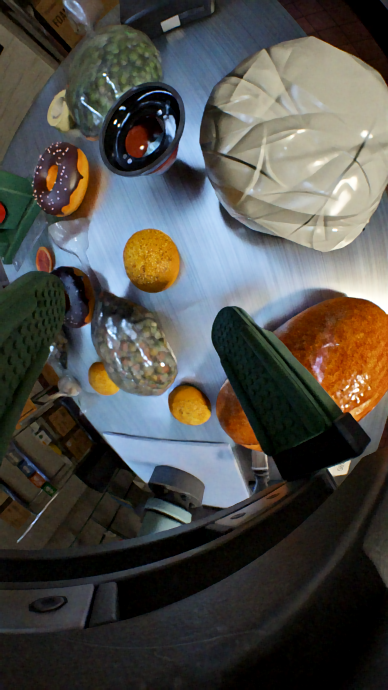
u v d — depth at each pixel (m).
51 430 2.181
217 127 0.067
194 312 0.194
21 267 0.273
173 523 0.247
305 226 0.082
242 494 0.315
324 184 0.061
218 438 0.268
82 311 0.208
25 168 0.184
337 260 0.126
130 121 0.093
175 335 0.214
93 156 0.153
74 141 0.149
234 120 0.060
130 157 0.107
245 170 0.073
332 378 0.101
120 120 0.092
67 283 0.190
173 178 0.143
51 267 0.237
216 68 0.082
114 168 0.104
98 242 0.197
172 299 0.196
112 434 0.383
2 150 0.613
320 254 0.130
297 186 0.067
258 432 0.051
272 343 0.059
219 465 0.285
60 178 0.137
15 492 1.373
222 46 0.069
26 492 1.490
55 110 0.122
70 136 0.147
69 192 0.149
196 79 0.092
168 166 0.117
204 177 0.135
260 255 0.149
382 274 0.114
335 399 0.100
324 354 0.106
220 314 0.089
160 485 0.319
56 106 0.118
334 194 0.062
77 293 0.195
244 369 0.067
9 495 1.249
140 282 0.167
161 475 0.330
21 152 0.173
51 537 1.420
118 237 0.187
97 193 0.171
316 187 0.064
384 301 0.121
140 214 0.168
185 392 0.221
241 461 0.277
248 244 0.149
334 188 0.060
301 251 0.135
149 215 0.166
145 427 0.325
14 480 1.439
